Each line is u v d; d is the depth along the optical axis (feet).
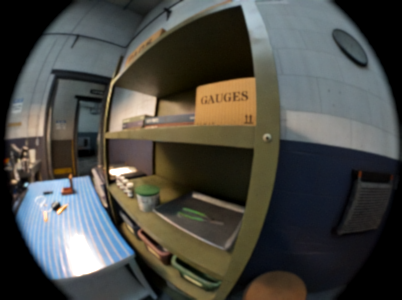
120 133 1.438
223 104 0.857
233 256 0.595
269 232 1.758
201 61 1.466
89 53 3.516
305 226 1.374
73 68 3.030
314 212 1.309
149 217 1.429
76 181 2.820
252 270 1.864
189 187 2.714
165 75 1.888
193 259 0.843
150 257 1.649
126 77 1.760
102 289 0.714
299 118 1.476
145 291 1.245
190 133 0.747
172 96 2.902
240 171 2.058
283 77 1.525
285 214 1.620
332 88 1.019
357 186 0.692
